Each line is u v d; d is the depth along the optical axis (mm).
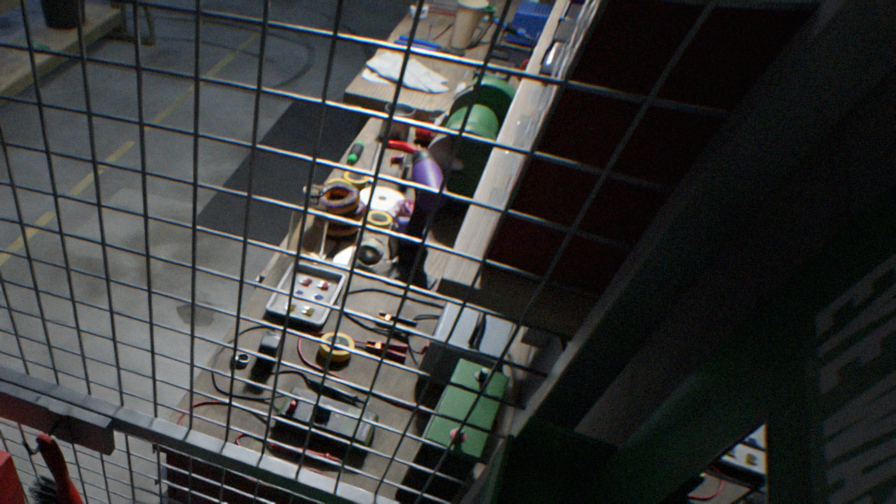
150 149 3227
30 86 3645
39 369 2392
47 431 955
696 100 455
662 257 416
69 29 3651
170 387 2344
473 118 1461
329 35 422
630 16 433
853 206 356
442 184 475
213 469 1063
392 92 1801
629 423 556
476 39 2025
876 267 292
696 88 449
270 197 2980
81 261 2727
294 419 1067
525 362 1182
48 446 893
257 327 1219
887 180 341
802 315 329
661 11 425
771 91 328
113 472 2149
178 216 2901
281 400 1126
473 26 1909
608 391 650
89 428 898
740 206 373
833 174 391
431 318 1241
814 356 305
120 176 3087
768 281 408
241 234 2820
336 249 1460
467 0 1907
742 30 419
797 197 419
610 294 468
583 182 533
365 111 456
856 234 317
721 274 482
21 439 2222
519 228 593
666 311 445
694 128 468
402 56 1941
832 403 279
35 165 3154
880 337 269
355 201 1402
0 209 2947
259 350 1126
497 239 612
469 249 659
